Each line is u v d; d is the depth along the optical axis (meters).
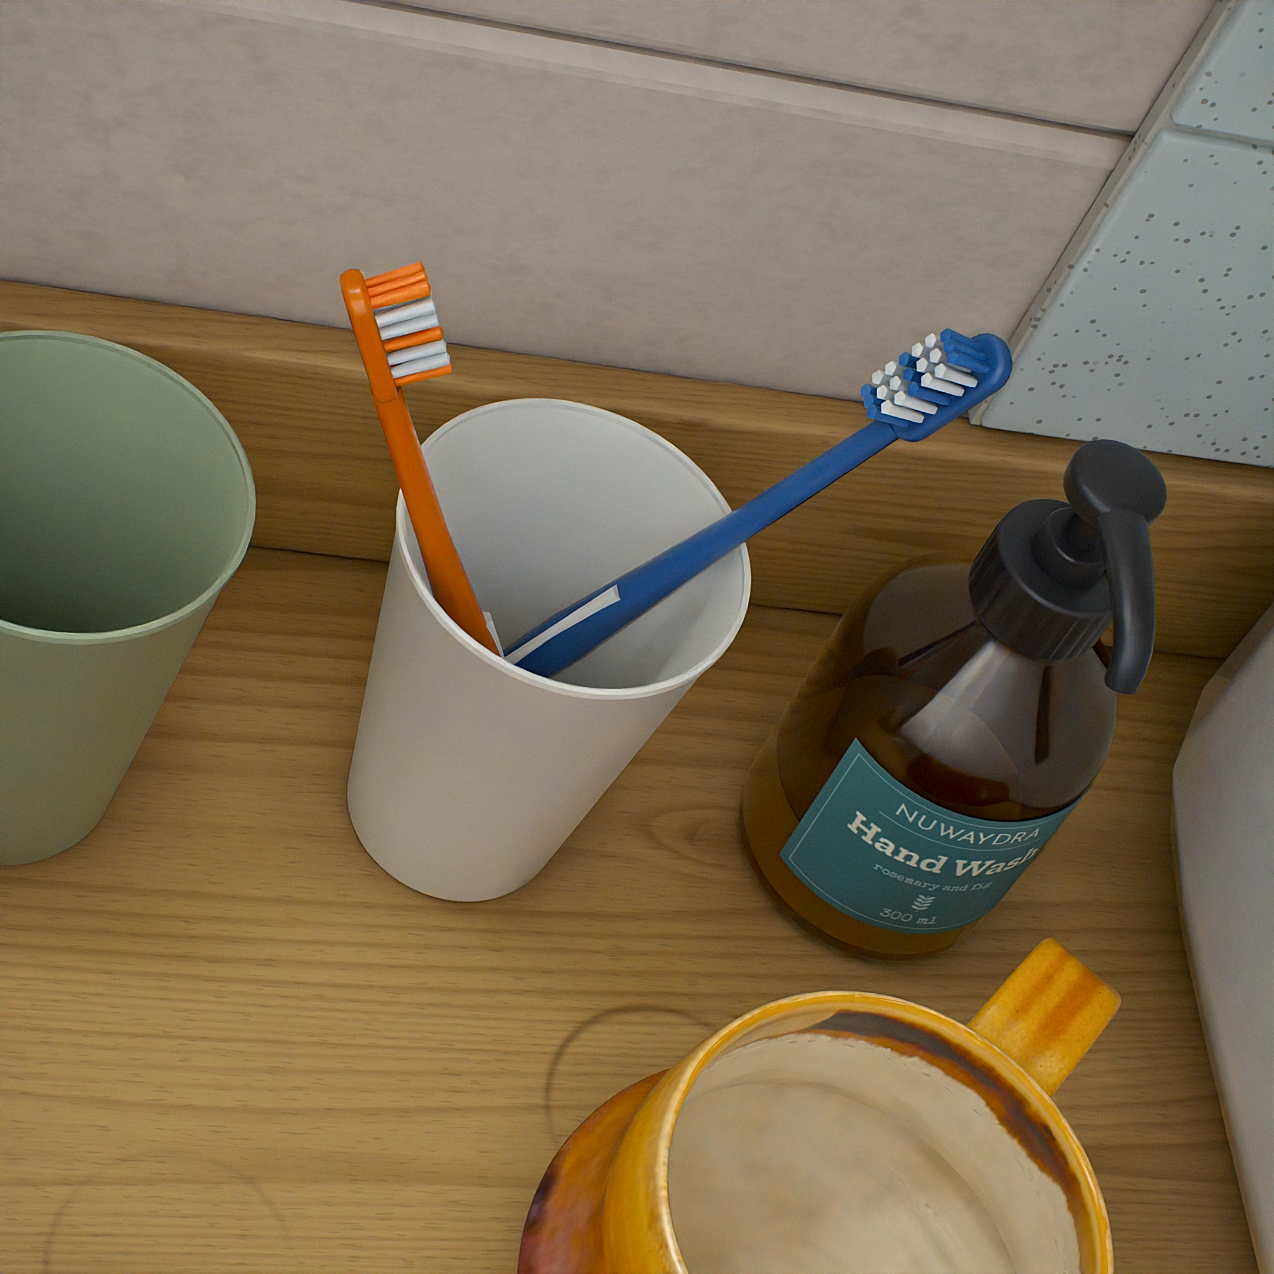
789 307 0.627
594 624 0.579
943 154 0.590
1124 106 0.584
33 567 0.589
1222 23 0.559
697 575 0.569
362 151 0.574
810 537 0.675
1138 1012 0.660
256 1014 0.586
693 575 0.567
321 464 0.635
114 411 0.555
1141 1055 0.653
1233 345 0.639
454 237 0.598
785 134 0.581
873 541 0.679
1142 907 0.680
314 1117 0.576
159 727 0.621
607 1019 0.612
